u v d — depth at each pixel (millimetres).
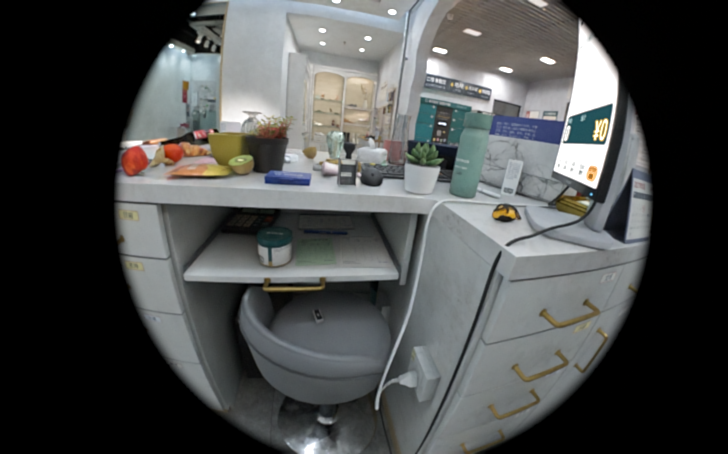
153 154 647
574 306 395
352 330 631
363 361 433
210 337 620
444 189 646
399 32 3520
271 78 3333
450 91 6095
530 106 6566
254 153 543
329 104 5492
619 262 392
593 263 362
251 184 466
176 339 510
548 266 328
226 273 508
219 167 497
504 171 758
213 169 474
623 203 429
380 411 830
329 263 610
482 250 373
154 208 408
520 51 4516
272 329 597
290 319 638
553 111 5794
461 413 432
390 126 4038
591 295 401
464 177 564
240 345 800
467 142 545
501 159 764
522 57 4771
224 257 565
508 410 498
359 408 819
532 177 683
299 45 4637
